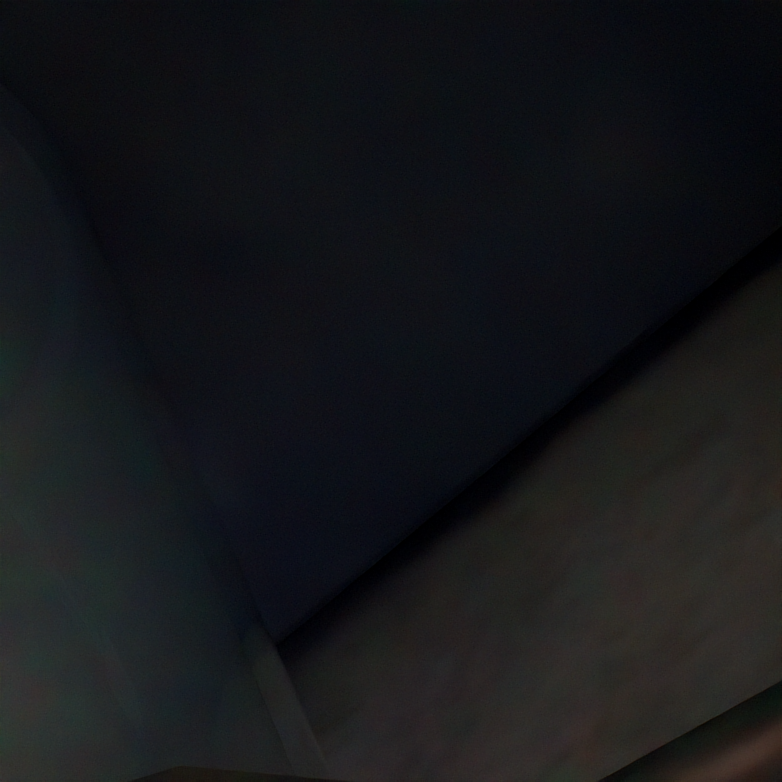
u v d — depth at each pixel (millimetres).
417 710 275
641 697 253
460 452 274
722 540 256
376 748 277
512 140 247
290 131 240
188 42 230
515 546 277
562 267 260
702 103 250
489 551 280
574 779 254
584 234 257
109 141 235
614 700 255
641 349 278
